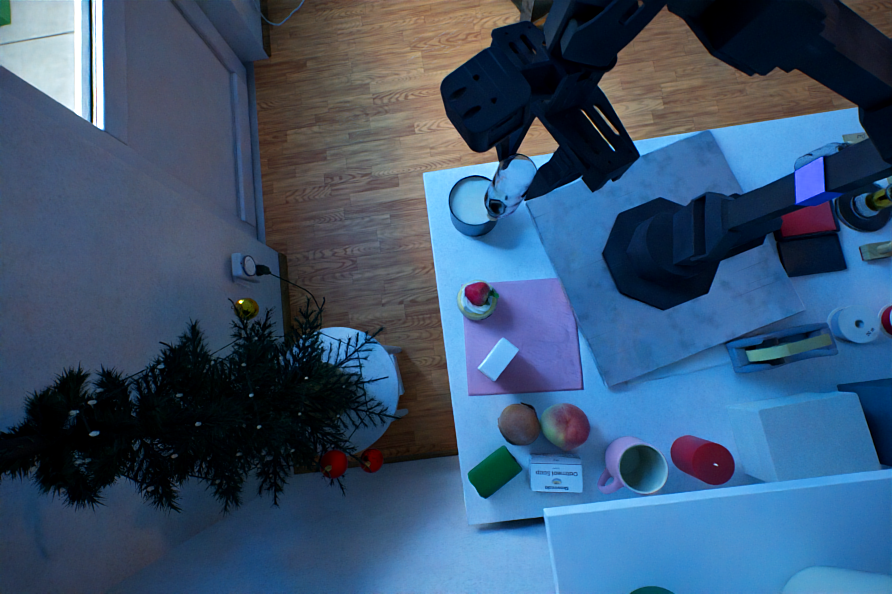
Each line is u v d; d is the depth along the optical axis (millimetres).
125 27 1052
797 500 314
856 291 739
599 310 746
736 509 316
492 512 727
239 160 1565
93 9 986
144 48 1150
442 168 1610
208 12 1485
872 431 666
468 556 651
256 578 670
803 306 725
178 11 1334
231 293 1203
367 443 1075
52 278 679
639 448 713
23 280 633
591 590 314
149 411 419
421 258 1567
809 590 278
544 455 713
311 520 925
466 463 741
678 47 1618
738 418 696
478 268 787
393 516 881
